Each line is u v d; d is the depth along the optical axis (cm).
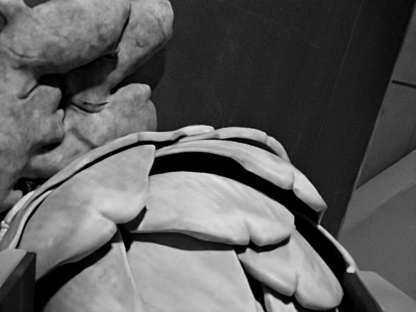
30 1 36.2
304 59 42.3
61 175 19.8
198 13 39.3
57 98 35.4
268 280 14.3
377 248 134.5
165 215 15.8
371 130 45.3
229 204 15.6
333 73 43.2
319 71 42.9
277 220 15.5
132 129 37.5
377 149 149.6
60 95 35.6
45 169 36.3
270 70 41.8
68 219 16.3
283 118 42.9
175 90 40.1
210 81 40.7
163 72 39.6
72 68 34.8
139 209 15.7
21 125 34.3
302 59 42.3
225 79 41.0
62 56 34.0
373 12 43.0
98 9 34.0
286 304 14.5
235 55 40.8
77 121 36.4
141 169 17.1
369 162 149.9
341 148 44.9
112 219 15.6
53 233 16.4
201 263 14.7
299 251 15.6
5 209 36.0
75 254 15.6
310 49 42.2
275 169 17.1
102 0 34.3
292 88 42.6
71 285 16.0
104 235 15.4
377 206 143.3
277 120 42.8
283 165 17.4
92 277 15.5
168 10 37.1
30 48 33.5
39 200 19.4
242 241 14.5
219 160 20.8
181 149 18.4
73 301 15.6
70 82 36.0
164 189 16.9
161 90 39.9
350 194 46.1
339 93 43.7
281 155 20.0
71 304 15.6
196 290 14.5
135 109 37.4
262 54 41.3
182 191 16.5
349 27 42.7
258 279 14.4
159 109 40.1
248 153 17.5
